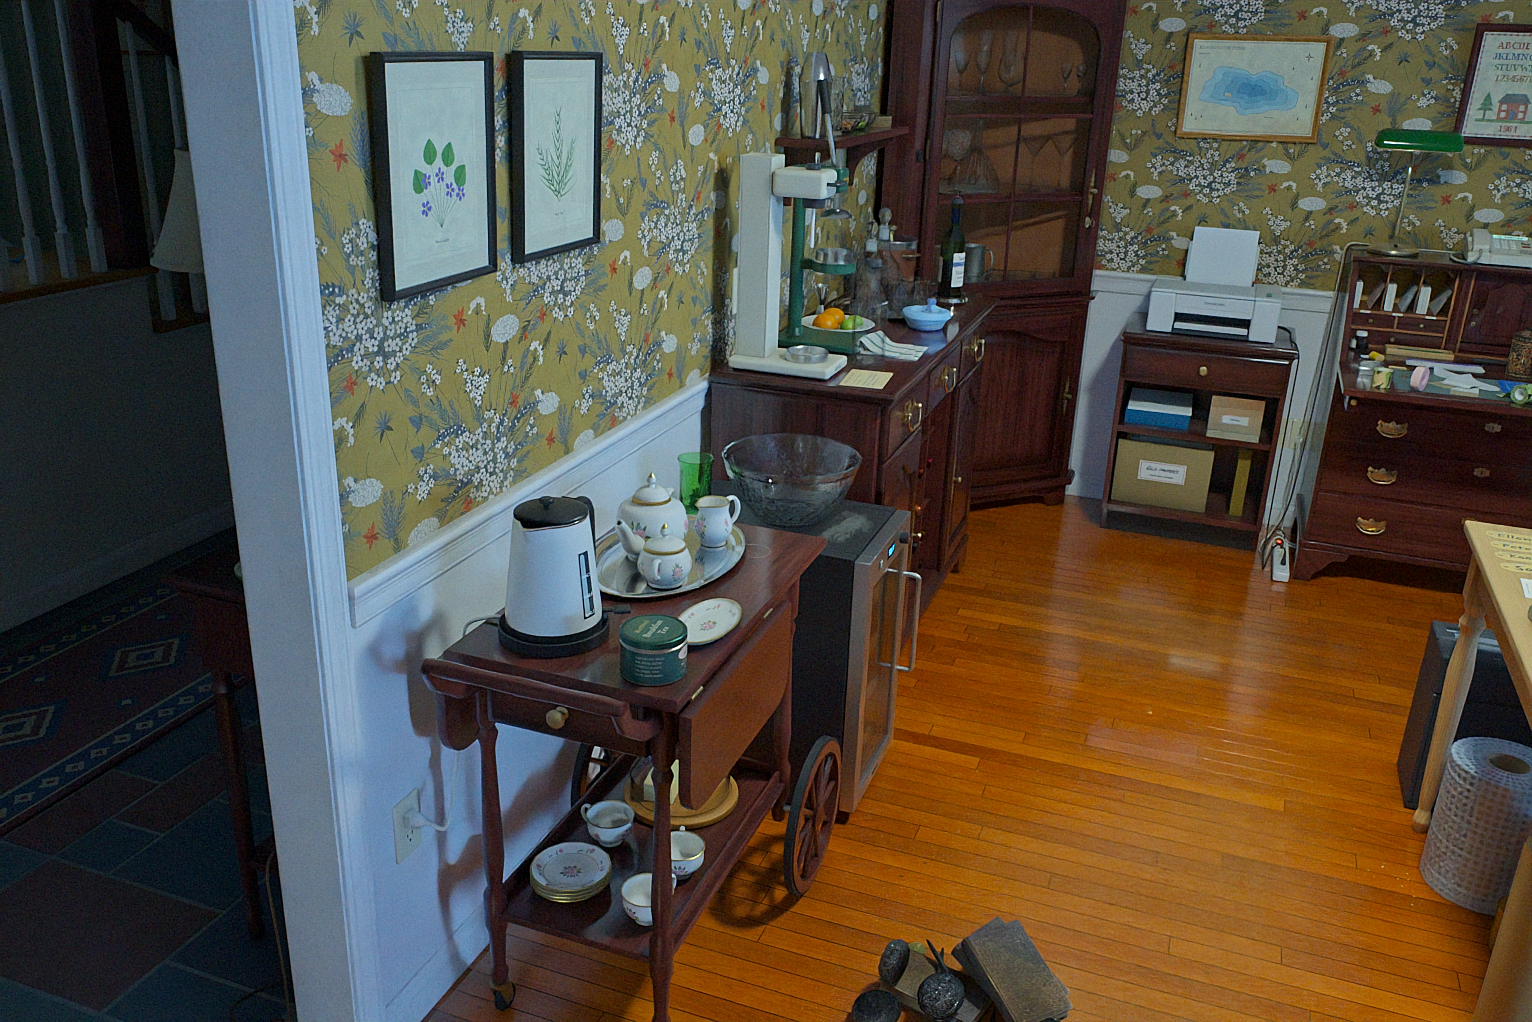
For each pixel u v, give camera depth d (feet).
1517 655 7.062
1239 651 12.369
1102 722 10.991
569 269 7.823
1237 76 14.209
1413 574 14.339
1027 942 7.737
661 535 7.414
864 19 12.668
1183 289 14.108
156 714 10.562
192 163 5.407
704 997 7.715
